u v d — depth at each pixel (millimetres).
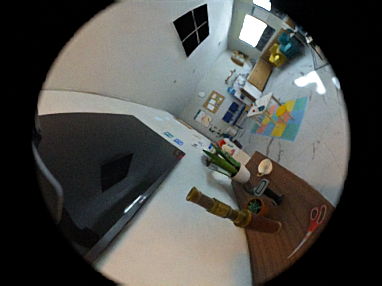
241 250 179
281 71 1670
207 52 2266
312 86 441
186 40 1221
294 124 891
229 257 145
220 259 137
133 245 103
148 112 1373
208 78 3666
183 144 1016
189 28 947
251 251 156
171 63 1556
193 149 1067
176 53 1411
